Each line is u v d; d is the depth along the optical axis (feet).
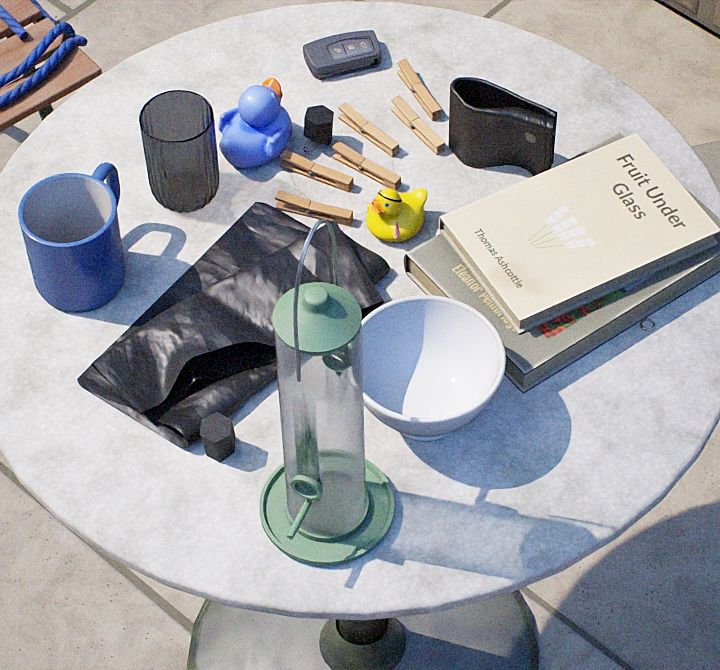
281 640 7.942
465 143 6.317
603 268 5.931
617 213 6.055
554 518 5.615
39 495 5.699
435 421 5.499
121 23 10.169
